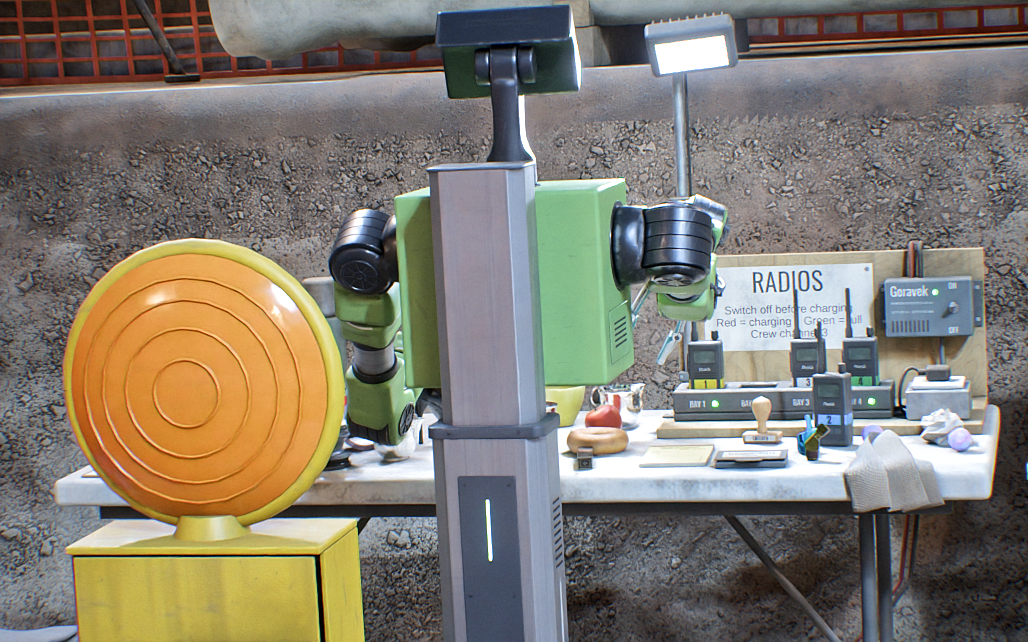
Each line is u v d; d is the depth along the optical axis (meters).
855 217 4.743
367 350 3.473
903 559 4.206
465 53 3.319
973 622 4.580
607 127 4.838
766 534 4.688
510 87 3.254
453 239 3.123
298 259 5.014
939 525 4.664
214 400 1.507
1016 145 4.700
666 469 3.694
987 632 4.560
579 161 4.853
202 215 5.060
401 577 4.812
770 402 3.974
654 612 4.659
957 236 4.721
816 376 3.802
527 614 3.154
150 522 1.595
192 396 1.509
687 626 4.639
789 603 4.651
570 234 3.191
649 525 4.729
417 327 3.263
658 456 3.768
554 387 4.189
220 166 5.042
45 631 4.162
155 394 1.515
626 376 4.835
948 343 4.102
